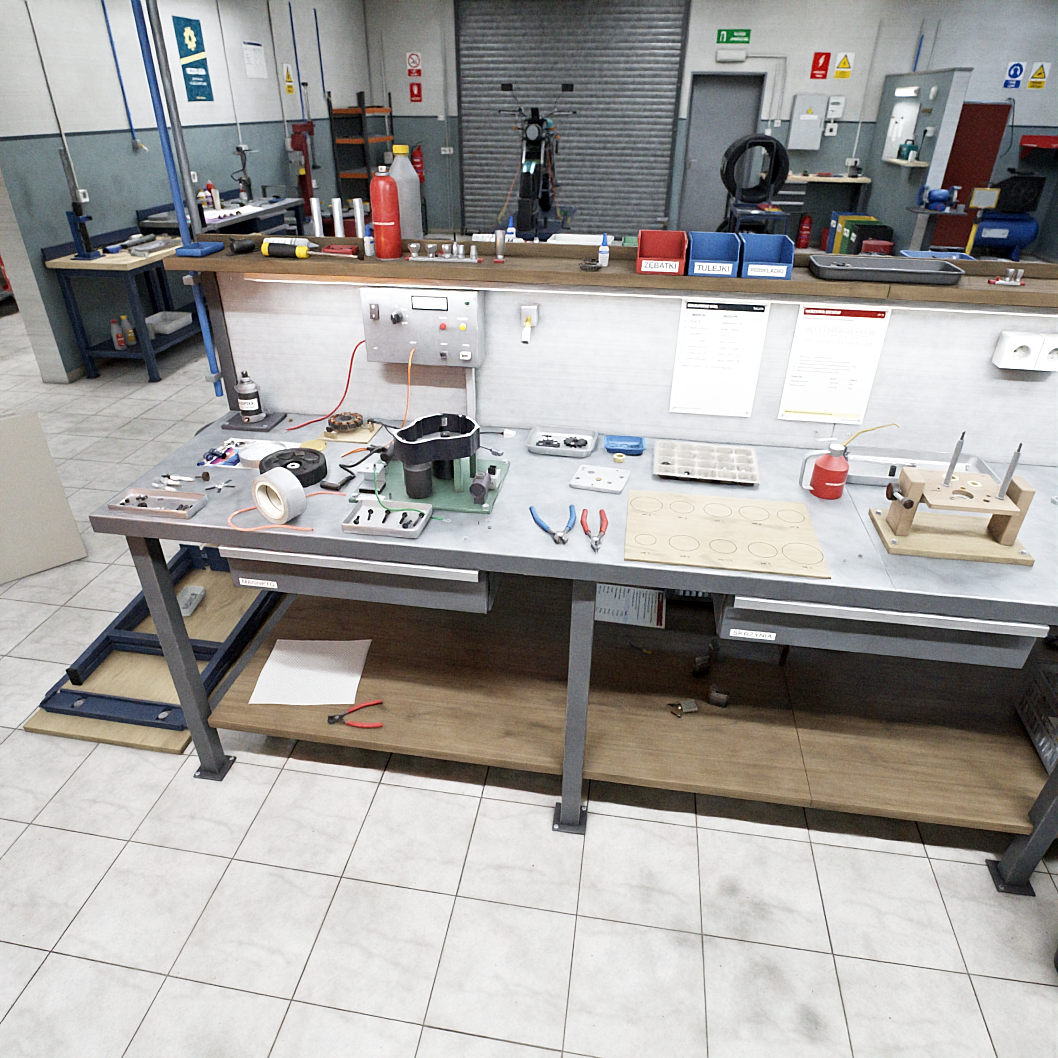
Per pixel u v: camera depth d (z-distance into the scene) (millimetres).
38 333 4789
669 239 1687
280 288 1910
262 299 1934
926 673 2149
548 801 2016
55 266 4627
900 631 1429
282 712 2003
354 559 1524
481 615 2386
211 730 2025
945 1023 1521
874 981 1597
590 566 1438
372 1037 1499
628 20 8814
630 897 1771
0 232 4461
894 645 1448
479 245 1776
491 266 1659
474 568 1487
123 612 2573
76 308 4827
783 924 1712
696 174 9732
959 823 1720
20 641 2594
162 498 1636
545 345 1873
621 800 2019
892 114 8333
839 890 1786
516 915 1731
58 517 2936
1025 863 1740
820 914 1733
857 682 2116
